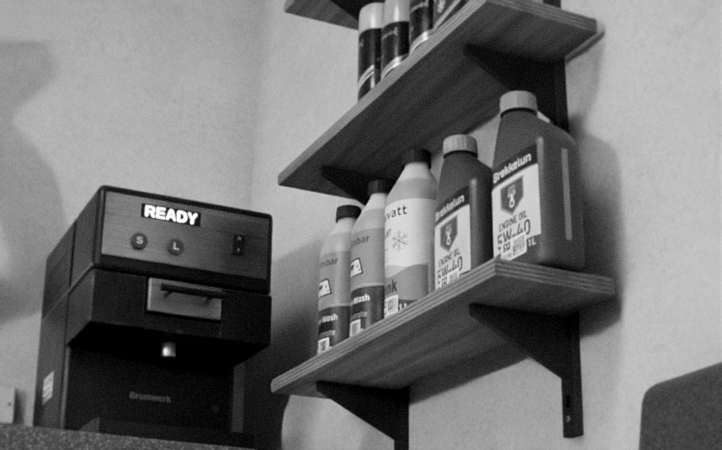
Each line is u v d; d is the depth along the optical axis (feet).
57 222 7.677
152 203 6.420
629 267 4.459
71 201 7.757
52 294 7.061
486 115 5.582
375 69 6.033
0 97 7.731
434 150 5.865
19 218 7.571
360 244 5.659
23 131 7.739
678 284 4.193
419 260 5.210
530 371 4.954
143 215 6.376
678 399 3.789
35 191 7.667
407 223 5.270
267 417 7.491
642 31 4.582
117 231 6.288
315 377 5.651
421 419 5.723
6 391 7.153
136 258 6.295
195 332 6.332
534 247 4.368
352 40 7.142
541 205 4.388
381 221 5.657
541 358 4.600
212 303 6.391
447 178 5.042
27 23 7.956
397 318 4.846
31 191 7.655
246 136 8.461
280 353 7.448
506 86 4.930
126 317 6.186
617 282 4.512
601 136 4.736
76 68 8.027
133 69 8.214
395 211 5.320
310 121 7.558
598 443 4.472
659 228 4.332
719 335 3.965
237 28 8.673
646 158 4.457
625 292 4.460
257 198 8.231
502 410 5.101
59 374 6.563
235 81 8.544
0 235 7.485
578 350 4.659
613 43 4.746
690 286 4.133
